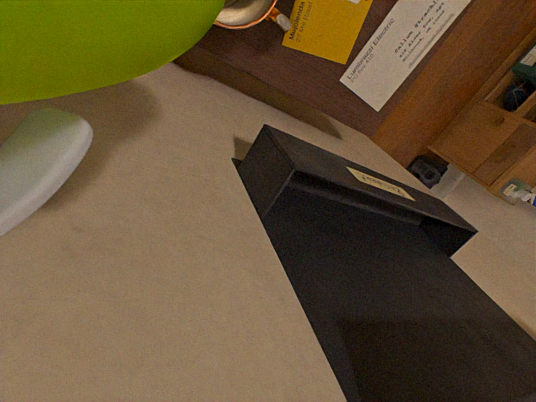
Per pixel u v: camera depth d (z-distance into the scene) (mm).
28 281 103
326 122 748
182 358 109
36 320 96
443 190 2080
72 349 94
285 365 130
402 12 431
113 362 97
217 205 201
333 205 308
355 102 501
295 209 253
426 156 1891
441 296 268
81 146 73
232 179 242
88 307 106
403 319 205
